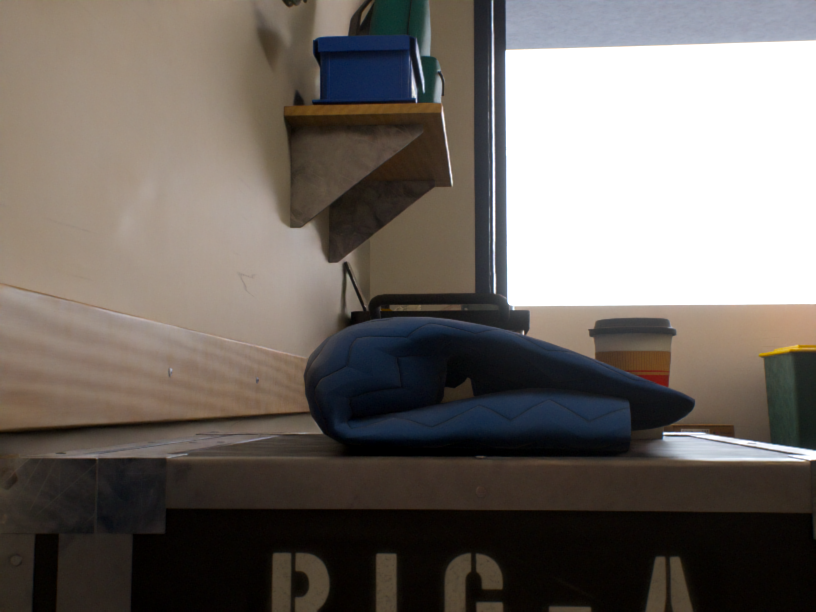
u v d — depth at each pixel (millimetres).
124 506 681
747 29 5620
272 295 1860
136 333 1061
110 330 988
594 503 662
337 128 2047
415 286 3485
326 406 745
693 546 657
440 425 741
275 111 1902
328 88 2009
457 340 760
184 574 677
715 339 5469
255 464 679
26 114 862
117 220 1073
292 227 2037
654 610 655
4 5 826
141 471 682
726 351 5459
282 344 1949
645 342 1066
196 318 1364
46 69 903
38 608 682
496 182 3718
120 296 1079
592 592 658
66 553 682
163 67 1233
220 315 1489
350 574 670
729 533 656
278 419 1906
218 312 1478
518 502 665
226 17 1542
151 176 1184
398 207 2553
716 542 656
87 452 780
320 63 2038
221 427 1491
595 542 661
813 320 5443
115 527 680
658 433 1076
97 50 1023
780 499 654
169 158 1253
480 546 666
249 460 680
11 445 830
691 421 5440
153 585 678
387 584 667
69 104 952
